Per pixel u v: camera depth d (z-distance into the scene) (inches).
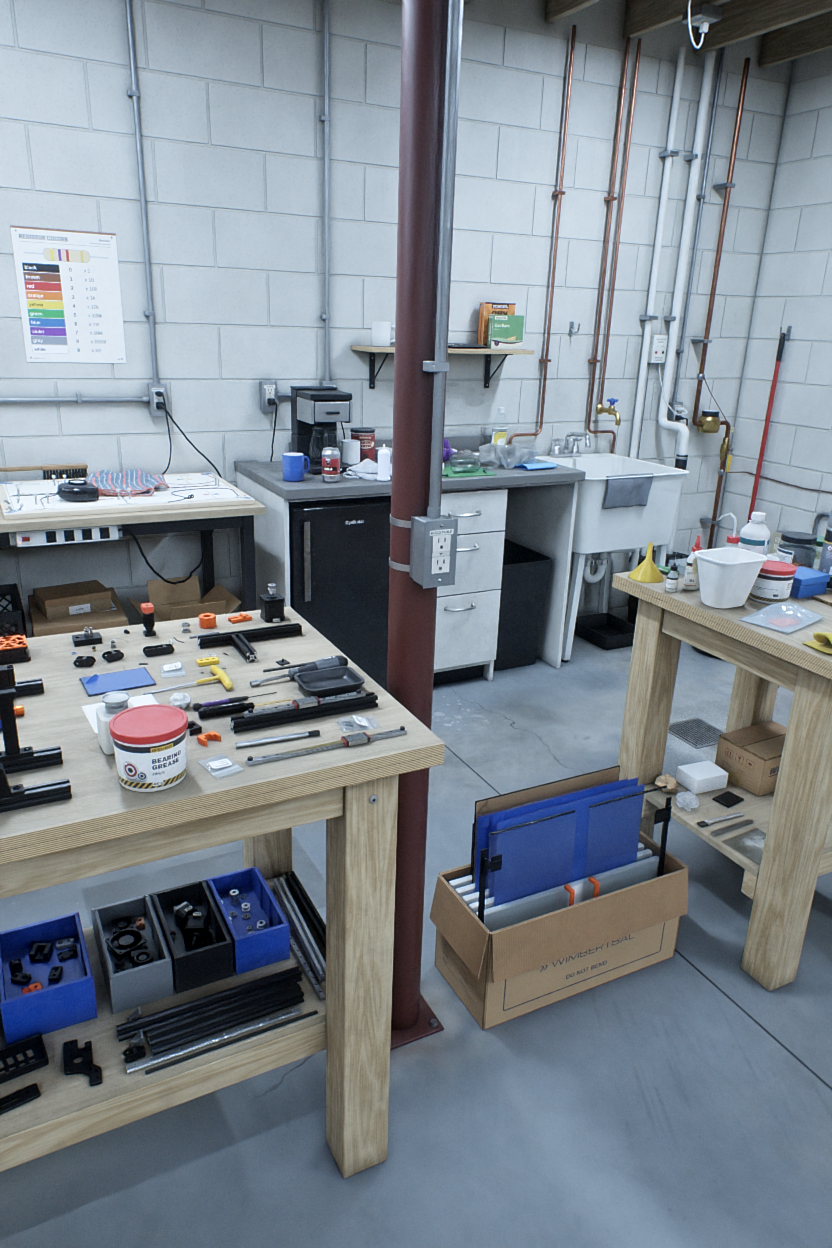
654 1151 65.19
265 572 132.86
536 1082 70.58
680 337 173.22
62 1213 59.46
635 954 82.04
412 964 72.74
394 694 64.44
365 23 128.21
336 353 141.79
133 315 126.19
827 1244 59.27
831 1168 64.52
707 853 101.82
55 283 120.38
